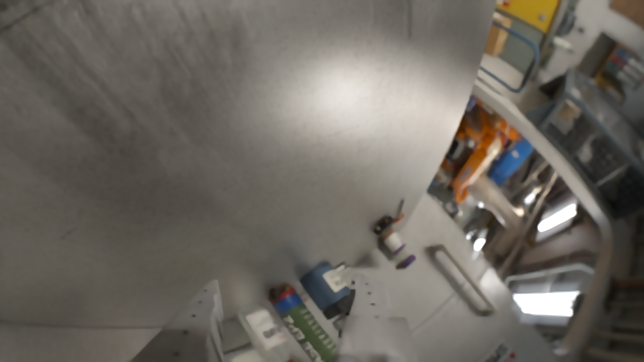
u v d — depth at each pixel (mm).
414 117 149
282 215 135
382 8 64
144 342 117
